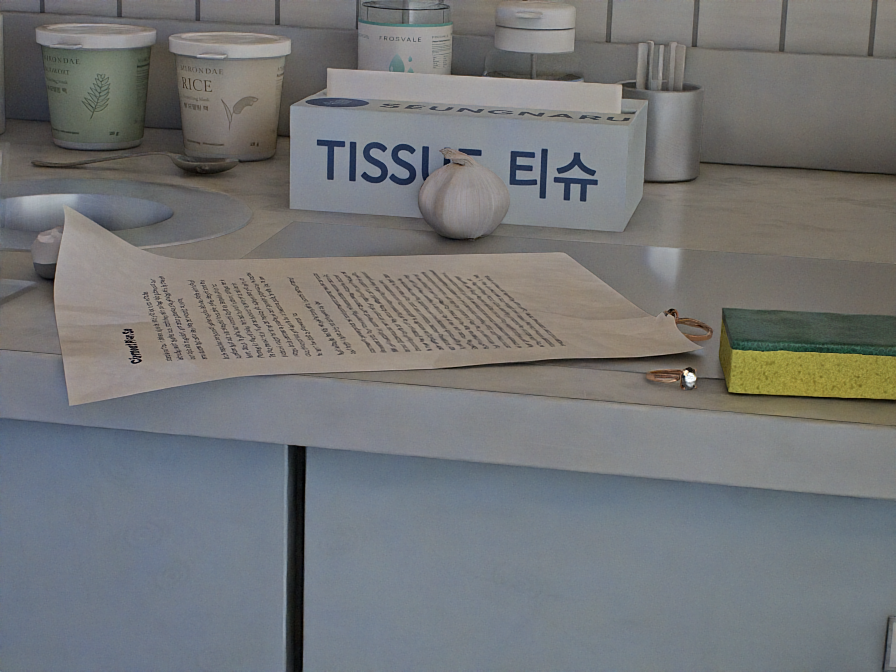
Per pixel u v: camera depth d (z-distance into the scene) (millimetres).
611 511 827
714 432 789
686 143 1288
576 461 803
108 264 964
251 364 832
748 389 810
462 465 835
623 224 1129
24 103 1458
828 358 806
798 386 809
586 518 830
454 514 841
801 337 811
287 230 1102
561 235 1115
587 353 862
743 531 818
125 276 963
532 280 998
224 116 1300
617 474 802
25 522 883
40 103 1456
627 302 959
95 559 881
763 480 790
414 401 810
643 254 1070
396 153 1145
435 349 862
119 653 890
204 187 1224
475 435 809
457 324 907
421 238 1093
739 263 1055
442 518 843
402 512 846
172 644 884
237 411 827
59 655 897
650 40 1370
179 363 830
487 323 910
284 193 1213
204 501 863
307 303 937
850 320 842
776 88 1347
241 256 1037
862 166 1349
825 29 1345
